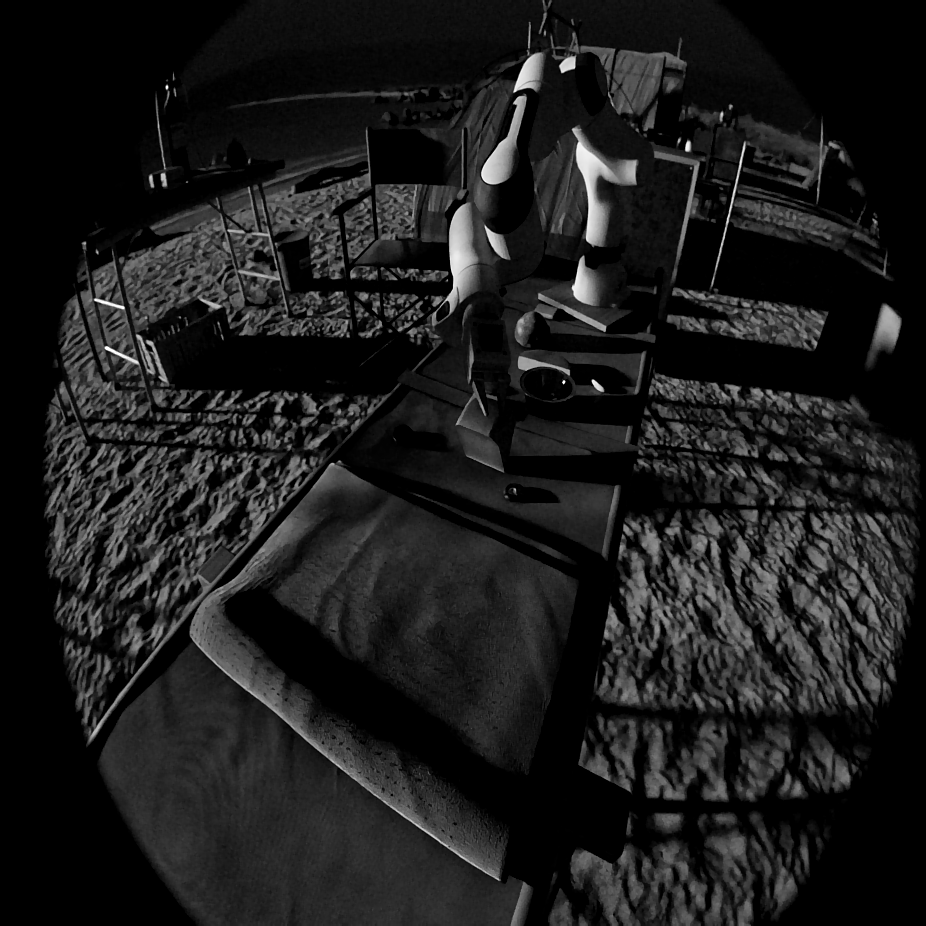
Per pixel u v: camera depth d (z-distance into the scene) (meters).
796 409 2.030
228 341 2.241
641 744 0.962
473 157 3.359
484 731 0.440
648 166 1.012
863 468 1.721
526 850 0.380
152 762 0.404
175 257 3.565
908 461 1.789
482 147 3.322
